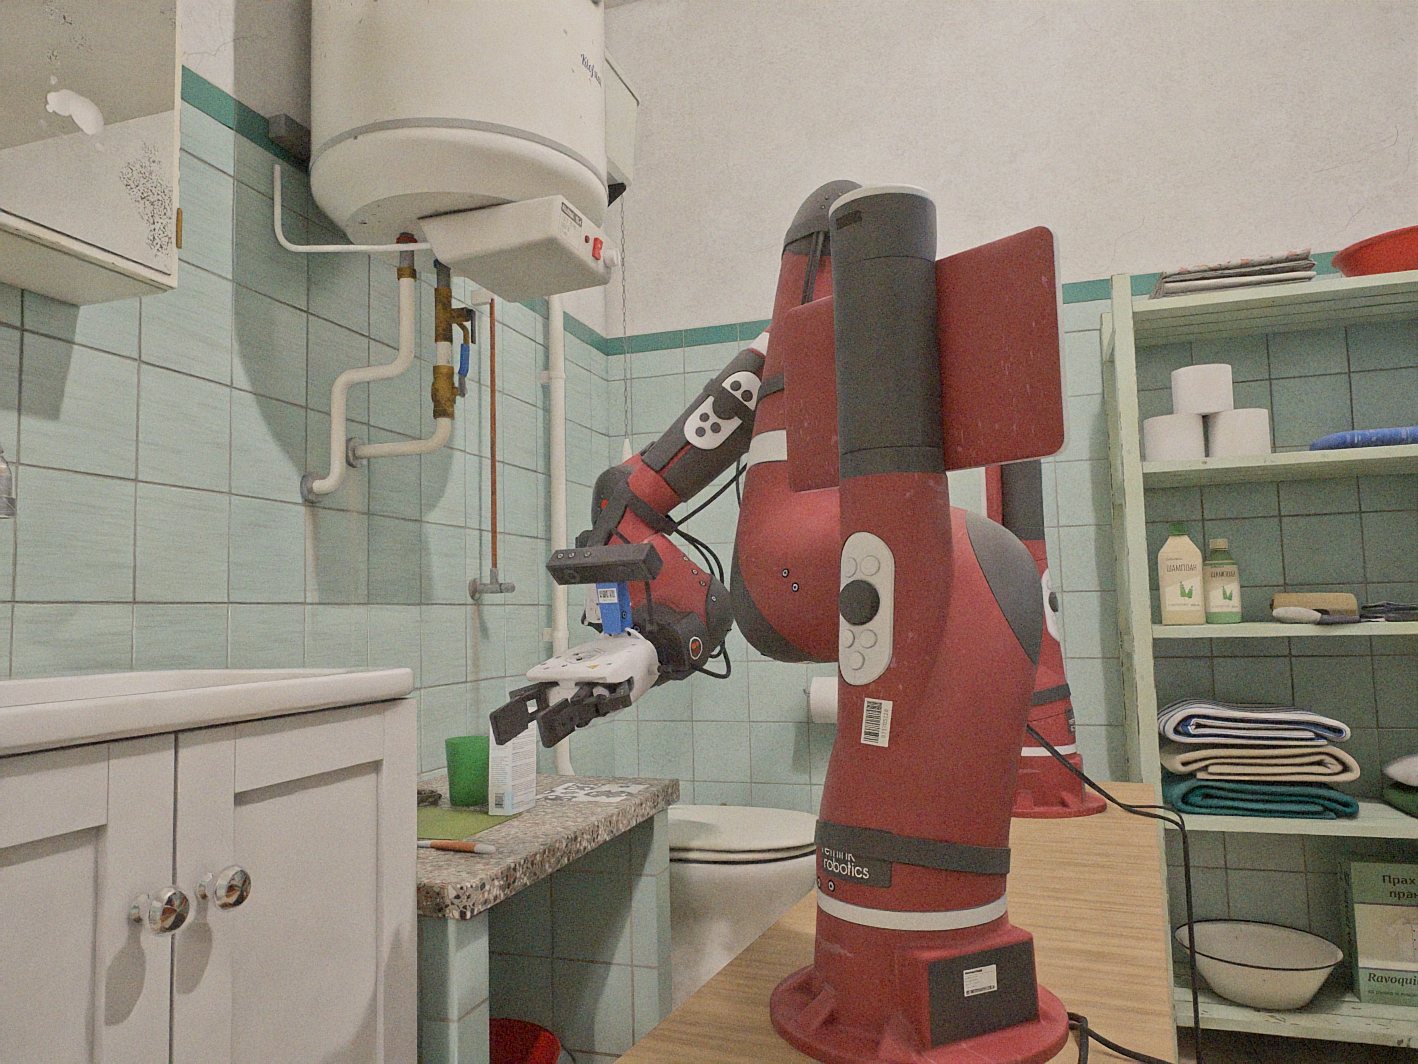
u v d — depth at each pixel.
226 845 0.764
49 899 0.633
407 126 1.316
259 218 1.454
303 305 1.536
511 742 1.431
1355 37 2.177
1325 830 1.825
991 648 0.689
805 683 2.454
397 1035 0.954
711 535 2.557
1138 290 2.275
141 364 1.244
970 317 0.714
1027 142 2.382
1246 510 2.174
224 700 0.754
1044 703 1.411
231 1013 0.771
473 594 1.957
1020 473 1.460
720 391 1.125
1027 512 1.456
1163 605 2.026
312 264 1.560
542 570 2.259
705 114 2.652
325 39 1.393
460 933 1.084
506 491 2.117
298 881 0.848
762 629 0.873
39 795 0.622
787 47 2.592
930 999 0.628
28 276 1.061
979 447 0.706
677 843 1.930
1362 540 2.103
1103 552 2.260
